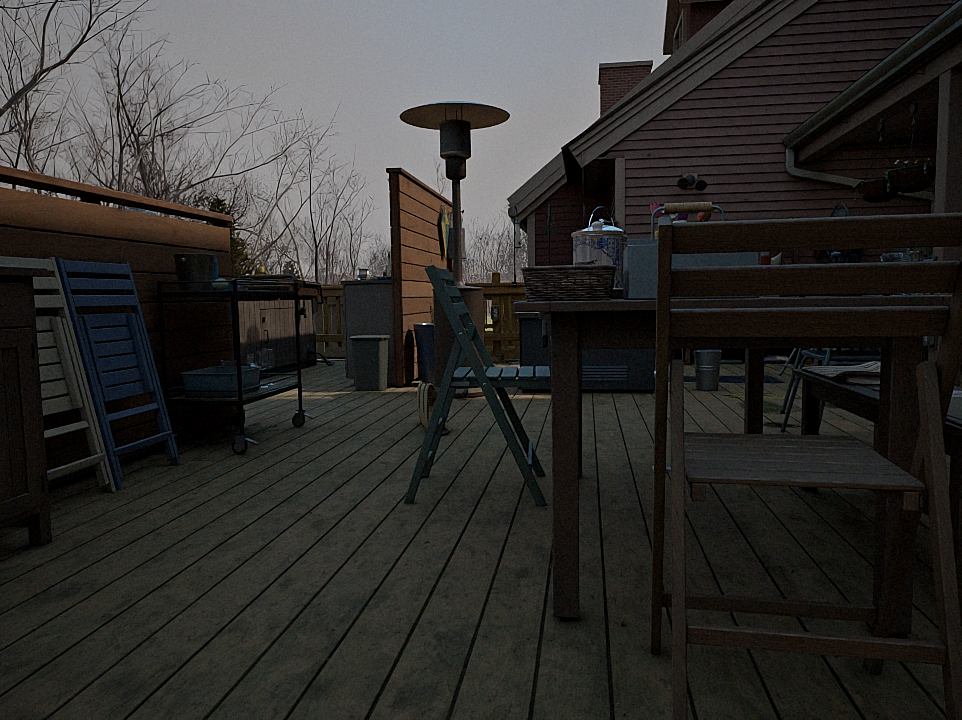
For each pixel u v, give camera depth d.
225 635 1.604
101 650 1.545
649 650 1.505
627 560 2.013
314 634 1.603
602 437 3.739
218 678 1.422
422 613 1.706
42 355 2.655
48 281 2.724
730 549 2.088
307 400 5.274
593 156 7.935
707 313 1.115
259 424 4.295
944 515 1.029
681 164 7.833
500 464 3.184
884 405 1.522
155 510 2.569
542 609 1.710
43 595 1.840
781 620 1.633
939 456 1.048
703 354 5.404
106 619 1.694
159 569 2.004
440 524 2.358
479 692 1.357
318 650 1.529
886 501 1.514
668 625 1.616
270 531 2.318
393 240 5.823
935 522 1.035
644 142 7.875
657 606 1.415
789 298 1.422
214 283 3.486
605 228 2.445
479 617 1.676
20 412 2.108
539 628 1.613
